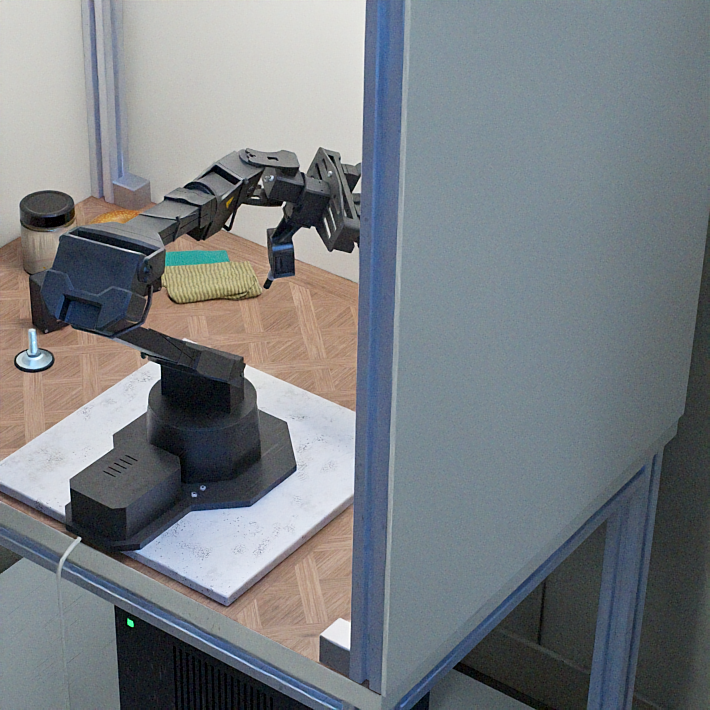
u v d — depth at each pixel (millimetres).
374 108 1758
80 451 2406
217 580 2219
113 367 2578
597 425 2312
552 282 2088
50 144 2826
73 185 2897
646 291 2298
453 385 1983
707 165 2320
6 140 2748
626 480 2459
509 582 2273
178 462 2302
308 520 2309
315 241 2770
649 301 2315
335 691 2139
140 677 2619
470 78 1808
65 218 2708
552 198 2023
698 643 2952
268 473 2365
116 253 2036
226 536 2282
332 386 2555
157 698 2617
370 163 1788
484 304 1979
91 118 2864
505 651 3183
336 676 2127
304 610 2204
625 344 2299
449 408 1993
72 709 2811
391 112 1748
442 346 1937
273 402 2498
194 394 2341
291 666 2164
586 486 2346
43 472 2371
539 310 2085
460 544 2119
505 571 2238
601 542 2978
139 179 2906
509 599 2323
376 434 1946
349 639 2113
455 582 2140
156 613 2288
